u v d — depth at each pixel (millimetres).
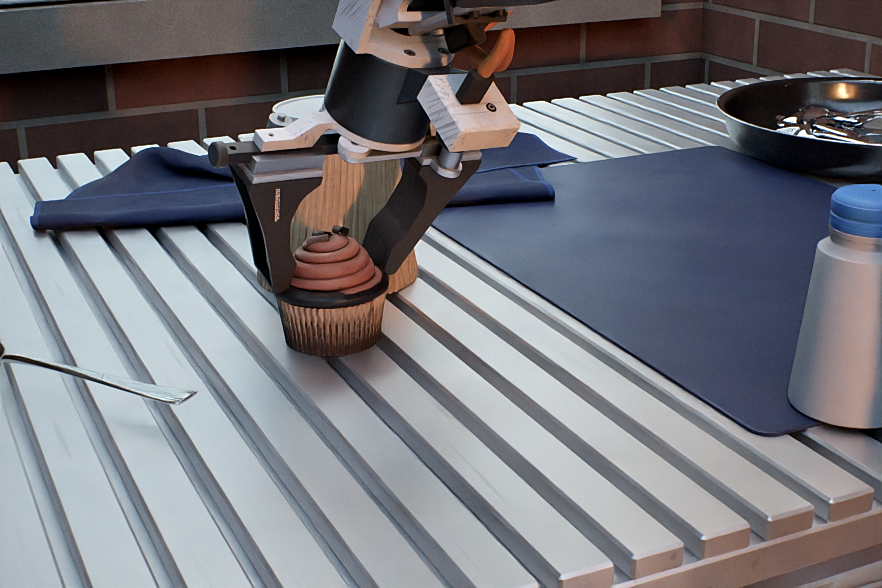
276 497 561
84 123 1583
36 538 531
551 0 569
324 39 1631
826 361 610
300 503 575
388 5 594
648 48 1894
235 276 833
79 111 1575
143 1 1521
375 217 739
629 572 517
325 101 653
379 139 642
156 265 855
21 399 661
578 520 551
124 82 1587
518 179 1028
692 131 1197
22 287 854
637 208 959
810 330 617
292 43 1615
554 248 873
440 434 617
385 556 515
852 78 1237
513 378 677
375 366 694
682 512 545
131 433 621
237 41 1584
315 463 591
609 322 745
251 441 639
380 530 534
